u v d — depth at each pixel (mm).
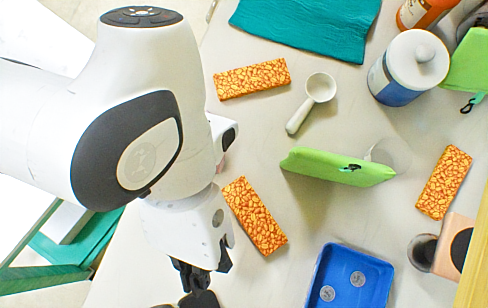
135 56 389
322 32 833
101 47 392
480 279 316
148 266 730
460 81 779
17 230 719
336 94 818
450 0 734
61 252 1320
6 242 714
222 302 729
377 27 853
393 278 761
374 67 796
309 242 760
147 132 379
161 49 398
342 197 781
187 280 619
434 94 836
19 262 1510
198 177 487
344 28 836
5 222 720
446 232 627
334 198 779
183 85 426
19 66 419
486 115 836
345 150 798
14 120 380
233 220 756
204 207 514
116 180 368
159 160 402
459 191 802
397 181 796
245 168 776
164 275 729
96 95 370
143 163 387
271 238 742
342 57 826
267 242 740
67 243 1301
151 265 730
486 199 341
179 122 412
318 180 783
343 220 773
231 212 759
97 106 365
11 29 784
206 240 532
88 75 382
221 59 812
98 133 355
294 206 770
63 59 782
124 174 374
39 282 977
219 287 733
